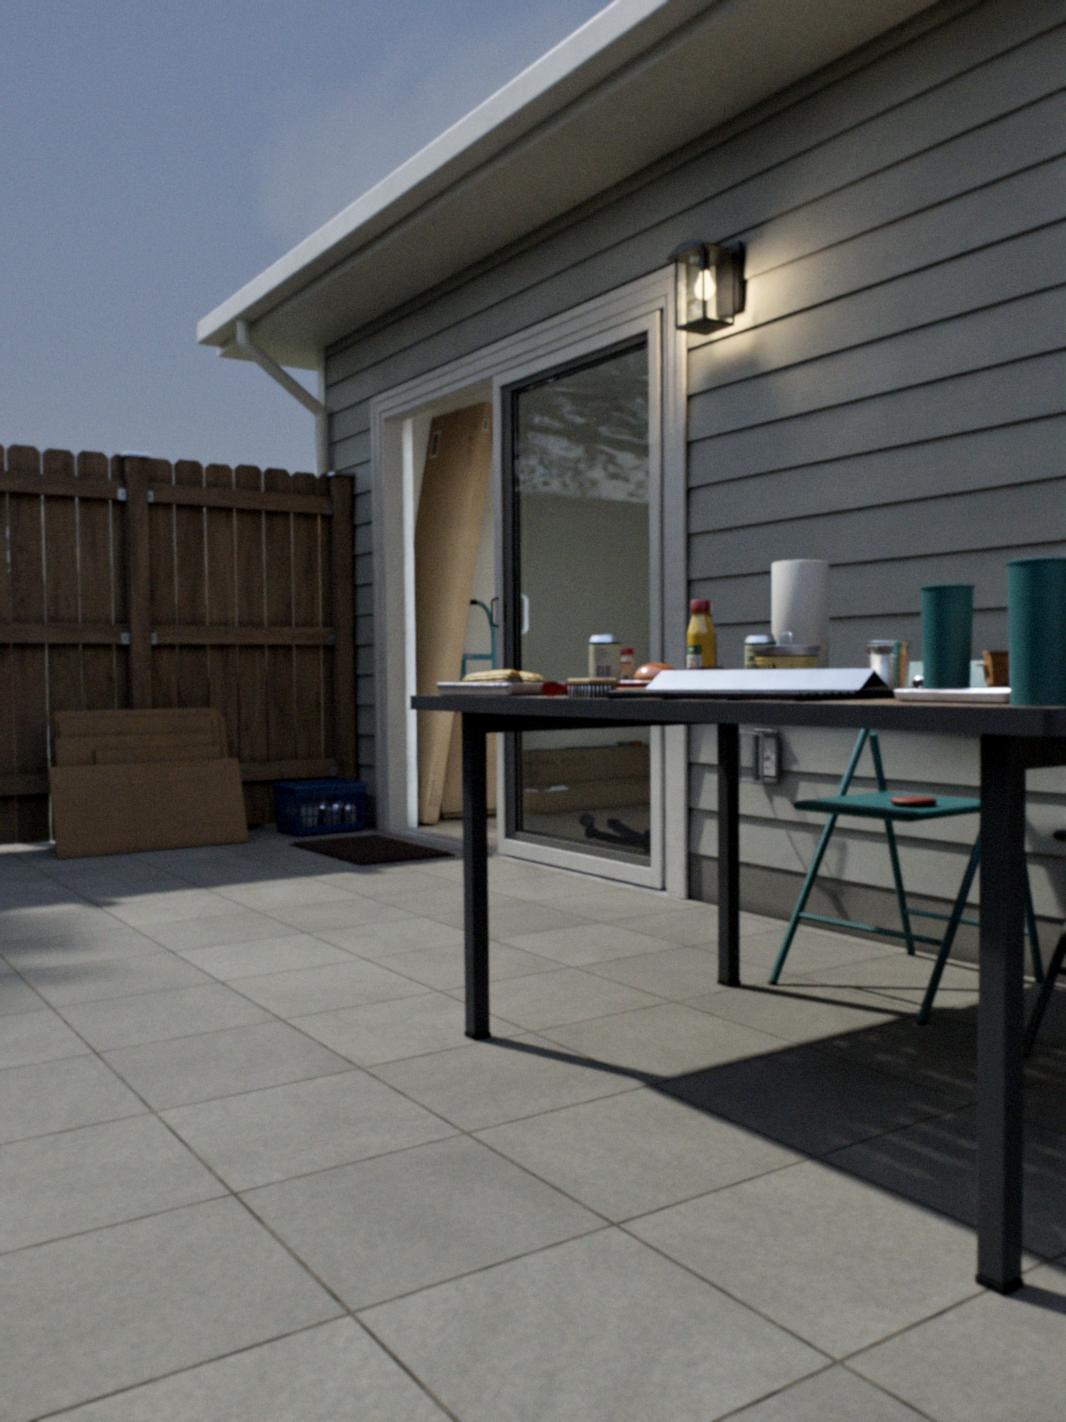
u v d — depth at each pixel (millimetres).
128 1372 1304
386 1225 1646
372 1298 1454
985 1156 1458
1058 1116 2023
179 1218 1674
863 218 3301
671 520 3992
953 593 1770
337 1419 1218
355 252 5007
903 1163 1837
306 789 5599
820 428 3459
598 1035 2501
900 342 3218
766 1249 1568
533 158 3999
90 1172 1832
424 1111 2075
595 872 4428
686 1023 2580
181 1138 1964
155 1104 2122
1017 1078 1446
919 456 3178
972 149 3014
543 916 3732
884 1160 1849
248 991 2877
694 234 3875
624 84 3503
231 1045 2457
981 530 3022
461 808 6278
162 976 3029
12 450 5205
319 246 5043
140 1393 1265
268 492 5823
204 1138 1963
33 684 5281
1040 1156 1858
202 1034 2534
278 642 5874
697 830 3955
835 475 3419
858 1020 2590
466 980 2492
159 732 5407
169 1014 2687
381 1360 1322
